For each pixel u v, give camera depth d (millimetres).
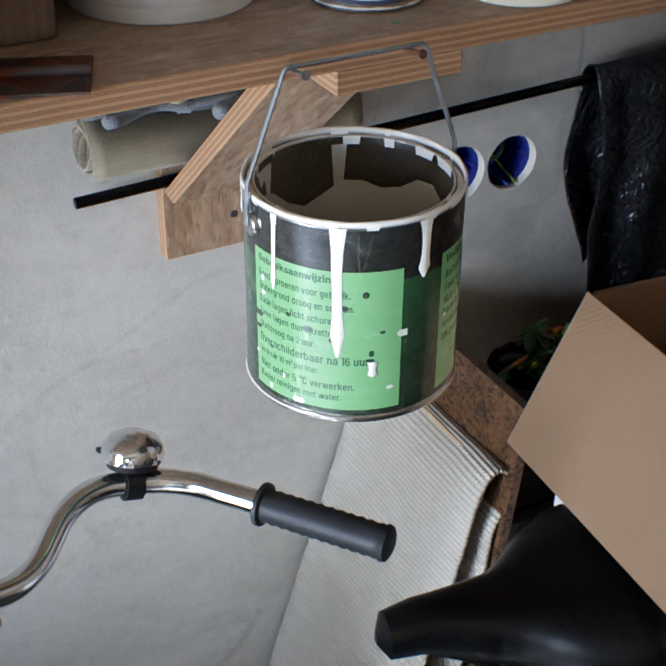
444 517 1342
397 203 949
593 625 1077
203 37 840
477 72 1368
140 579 1490
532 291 1572
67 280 1250
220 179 1177
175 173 1222
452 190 846
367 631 1463
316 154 932
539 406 1208
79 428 1343
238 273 1345
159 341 1338
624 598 1089
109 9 858
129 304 1298
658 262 1576
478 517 1343
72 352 1293
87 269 1254
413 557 1392
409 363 867
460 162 876
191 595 1543
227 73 798
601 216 1481
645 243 1529
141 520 1446
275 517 1074
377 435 1455
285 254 826
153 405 1375
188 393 1390
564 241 1557
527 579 1126
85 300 1271
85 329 1287
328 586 1540
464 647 1092
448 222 832
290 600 1615
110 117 1060
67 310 1266
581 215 1520
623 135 1442
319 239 808
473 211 1462
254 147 1101
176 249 1271
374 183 948
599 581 1109
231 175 1175
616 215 1502
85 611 1473
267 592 1605
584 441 1151
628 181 1479
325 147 932
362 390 866
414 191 935
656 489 1073
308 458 1526
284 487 1530
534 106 1430
